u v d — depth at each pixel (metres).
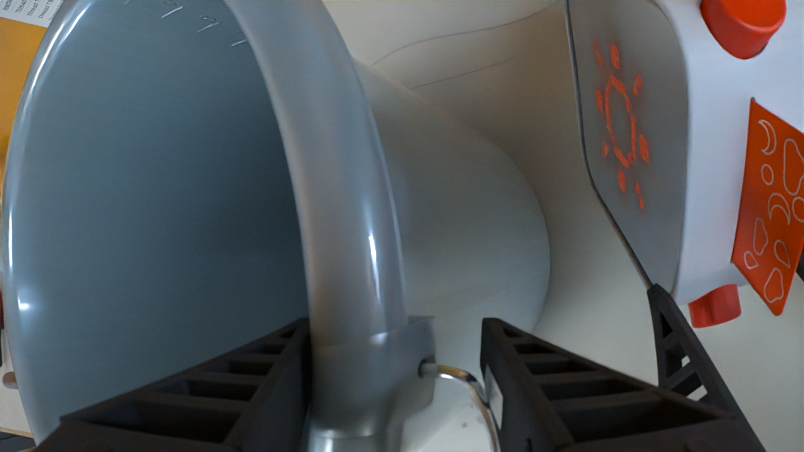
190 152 0.321
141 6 0.197
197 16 0.211
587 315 0.330
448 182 0.192
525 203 0.296
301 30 0.107
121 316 0.299
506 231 0.243
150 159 0.303
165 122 0.292
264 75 0.111
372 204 0.100
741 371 0.268
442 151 0.202
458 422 0.381
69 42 0.207
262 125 0.340
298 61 0.104
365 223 0.099
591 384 0.083
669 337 0.126
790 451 0.246
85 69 0.228
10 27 0.498
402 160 0.163
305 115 0.102
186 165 0.325
